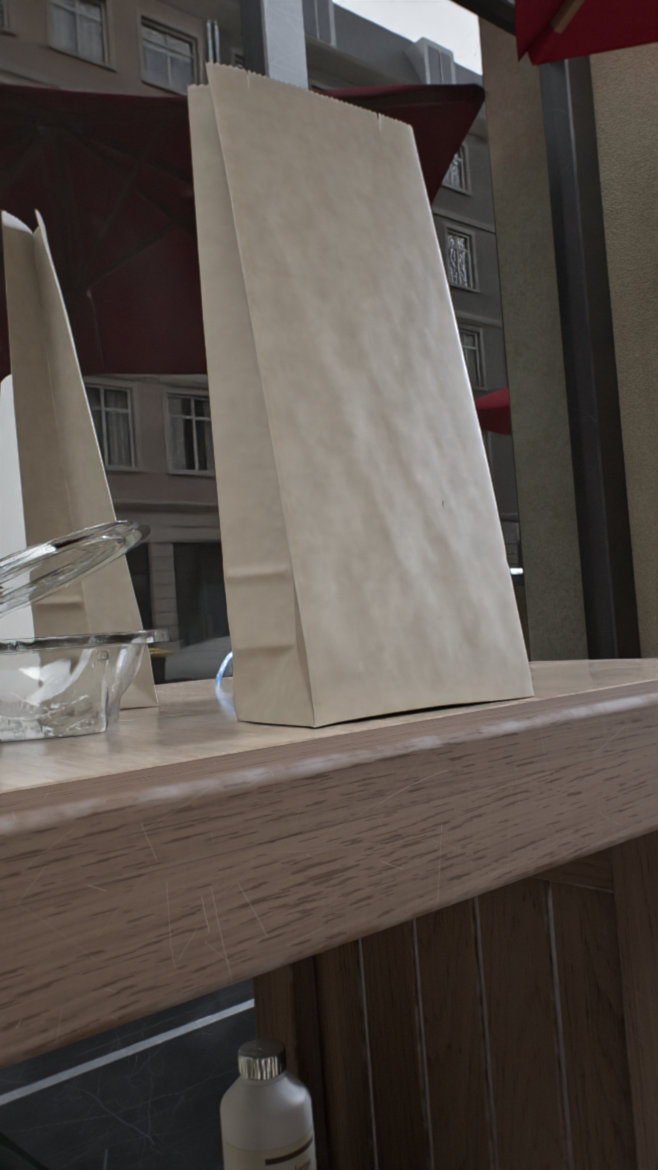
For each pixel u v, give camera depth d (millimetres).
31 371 555
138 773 285
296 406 395
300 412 395
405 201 465
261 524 418
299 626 377
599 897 586
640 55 1885
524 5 1637
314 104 446
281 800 281
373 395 420
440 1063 694
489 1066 664
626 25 1719
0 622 700
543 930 619
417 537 414
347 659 378
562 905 607
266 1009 820
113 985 242
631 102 1903
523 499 2140
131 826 249
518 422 2144
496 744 346
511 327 2150
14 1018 226
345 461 401
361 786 302
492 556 438
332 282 422
